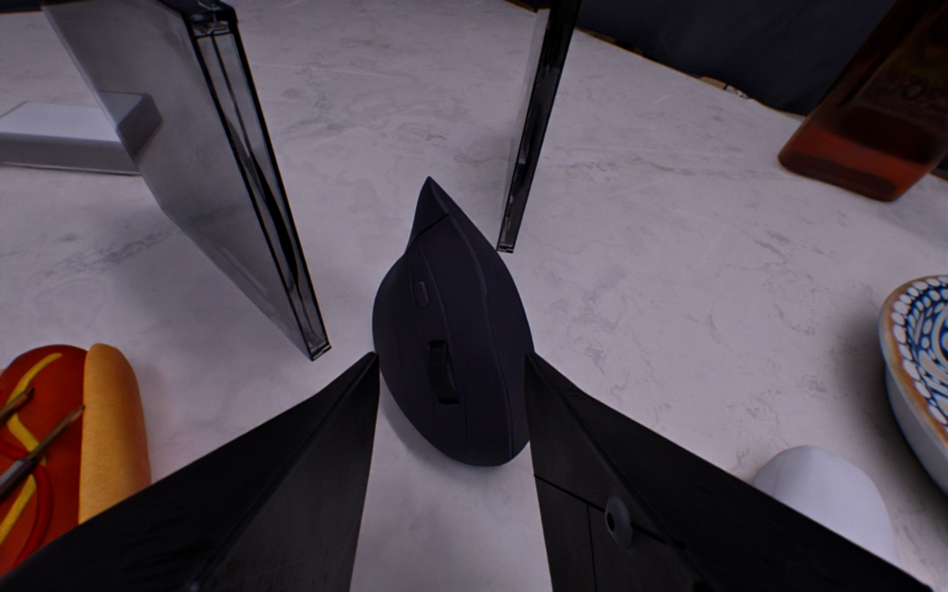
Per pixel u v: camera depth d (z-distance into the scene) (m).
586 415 0.068
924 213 0.311
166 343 0.165
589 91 0.405
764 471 0.141
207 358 0.163
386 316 0.147
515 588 0.123
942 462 0.151
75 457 0.112
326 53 0.396
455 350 0.120
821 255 0.258
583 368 0.180
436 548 0.127
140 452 0.120
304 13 0.472
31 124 0.223
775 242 0.262
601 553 0.057
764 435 0.167
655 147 0.337
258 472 0.051
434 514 0.134
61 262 0.187
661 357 0.189
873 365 0.200
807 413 0.177
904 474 0.162
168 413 0.146
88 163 0.227
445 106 0.345
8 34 0.345
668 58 0.490
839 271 0.249
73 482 0.108
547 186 0.277
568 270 0.222
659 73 0.468
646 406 0.170
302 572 0.057
